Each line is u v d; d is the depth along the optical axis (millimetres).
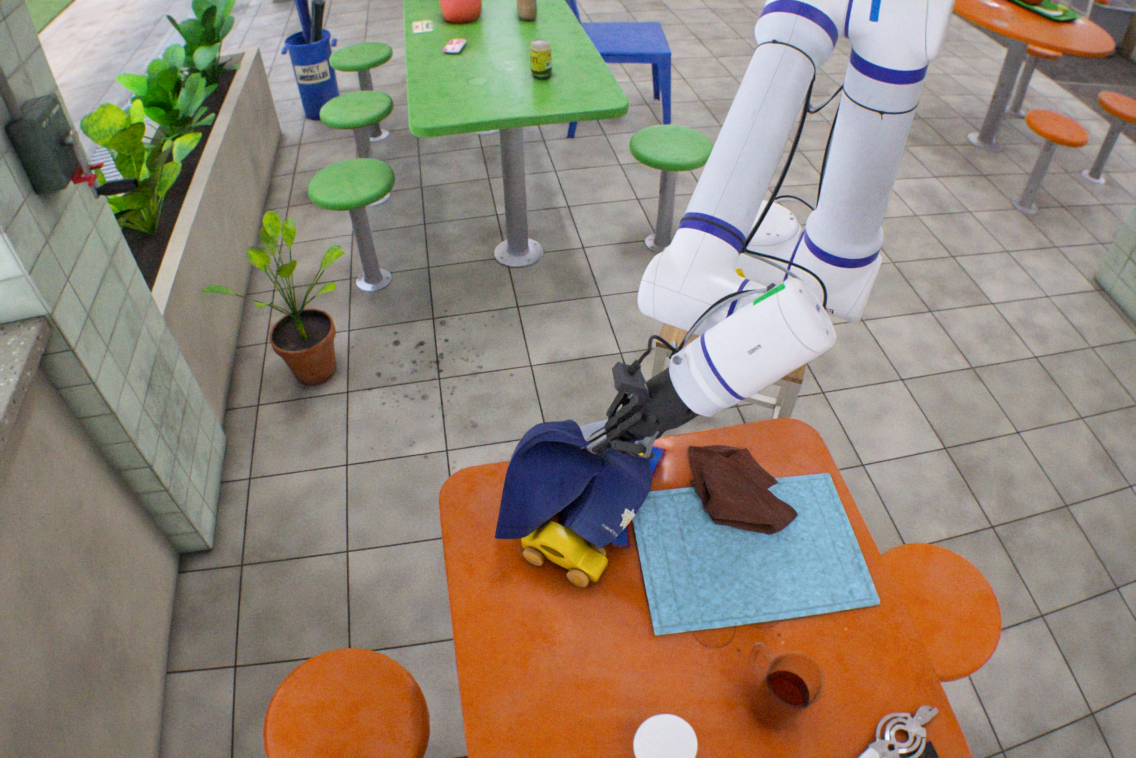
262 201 3044
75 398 1412
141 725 1466
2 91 1051
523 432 2183
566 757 859
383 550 1913
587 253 2774
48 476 1303
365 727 1170
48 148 1149
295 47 3316
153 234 2210
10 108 1078
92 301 1414
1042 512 1921
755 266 1496
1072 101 3929
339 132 3536
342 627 1760
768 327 828
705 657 946
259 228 2951
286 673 1673
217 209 2405
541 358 2393
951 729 851
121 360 1526
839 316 1477
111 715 1350
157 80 2200
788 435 1202
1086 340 2416
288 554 1905
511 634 976
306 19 3381
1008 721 1519
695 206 1014
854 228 1303
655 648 957
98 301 1442
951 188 3119
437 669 1686
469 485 1149
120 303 1551
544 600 1011
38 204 1214
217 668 1676
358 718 1181
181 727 1567
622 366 913
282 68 4196
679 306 995
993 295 2591
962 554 1846
